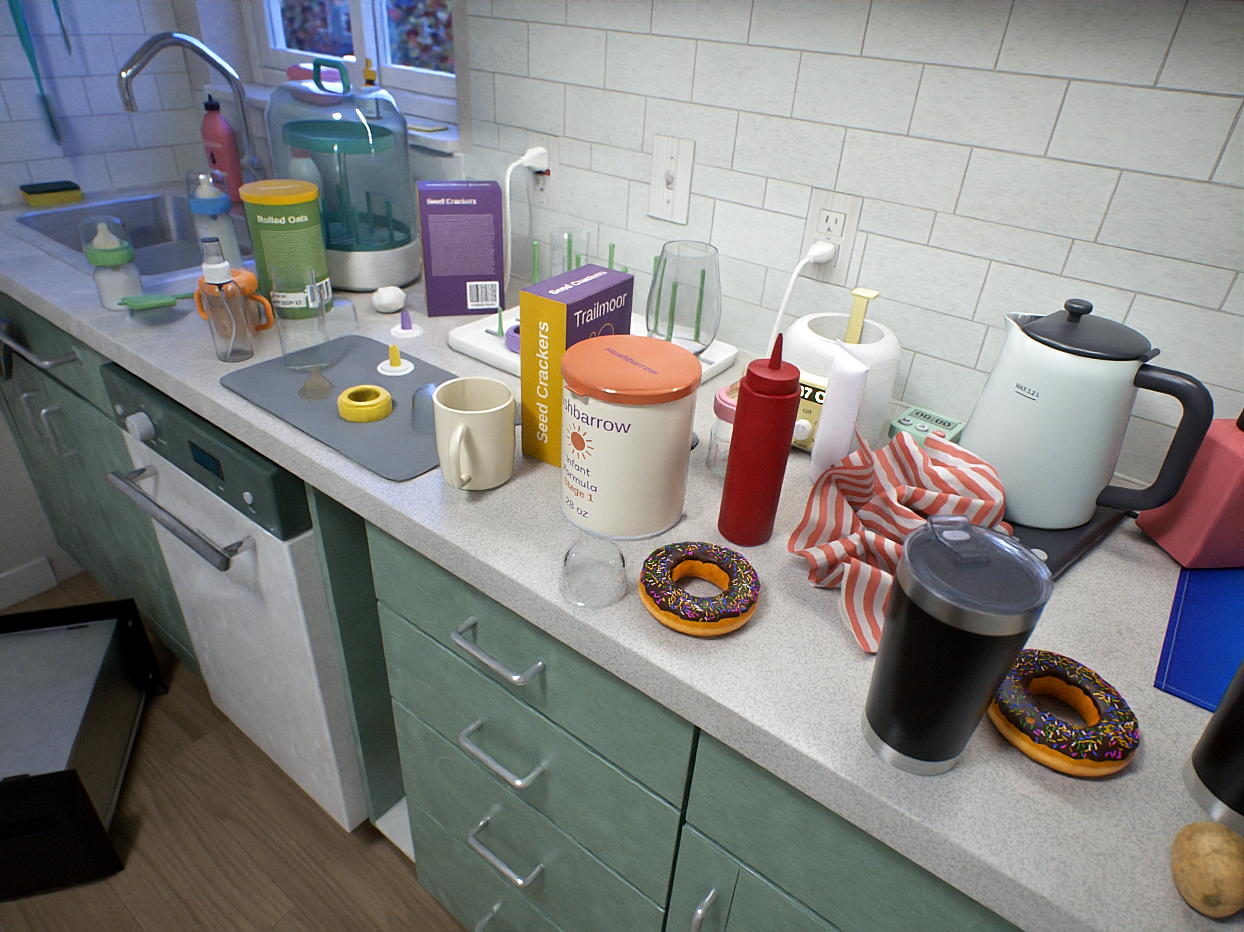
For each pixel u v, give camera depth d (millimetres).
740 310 1128
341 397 904
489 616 790
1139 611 703
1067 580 735
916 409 984
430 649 902
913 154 903
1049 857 494
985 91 834
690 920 781
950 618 460
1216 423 730
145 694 1641
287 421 897
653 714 684
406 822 1342
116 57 1653
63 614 1533
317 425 891
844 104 927
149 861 1378
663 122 1084
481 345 1110
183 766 1543
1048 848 499
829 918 646
